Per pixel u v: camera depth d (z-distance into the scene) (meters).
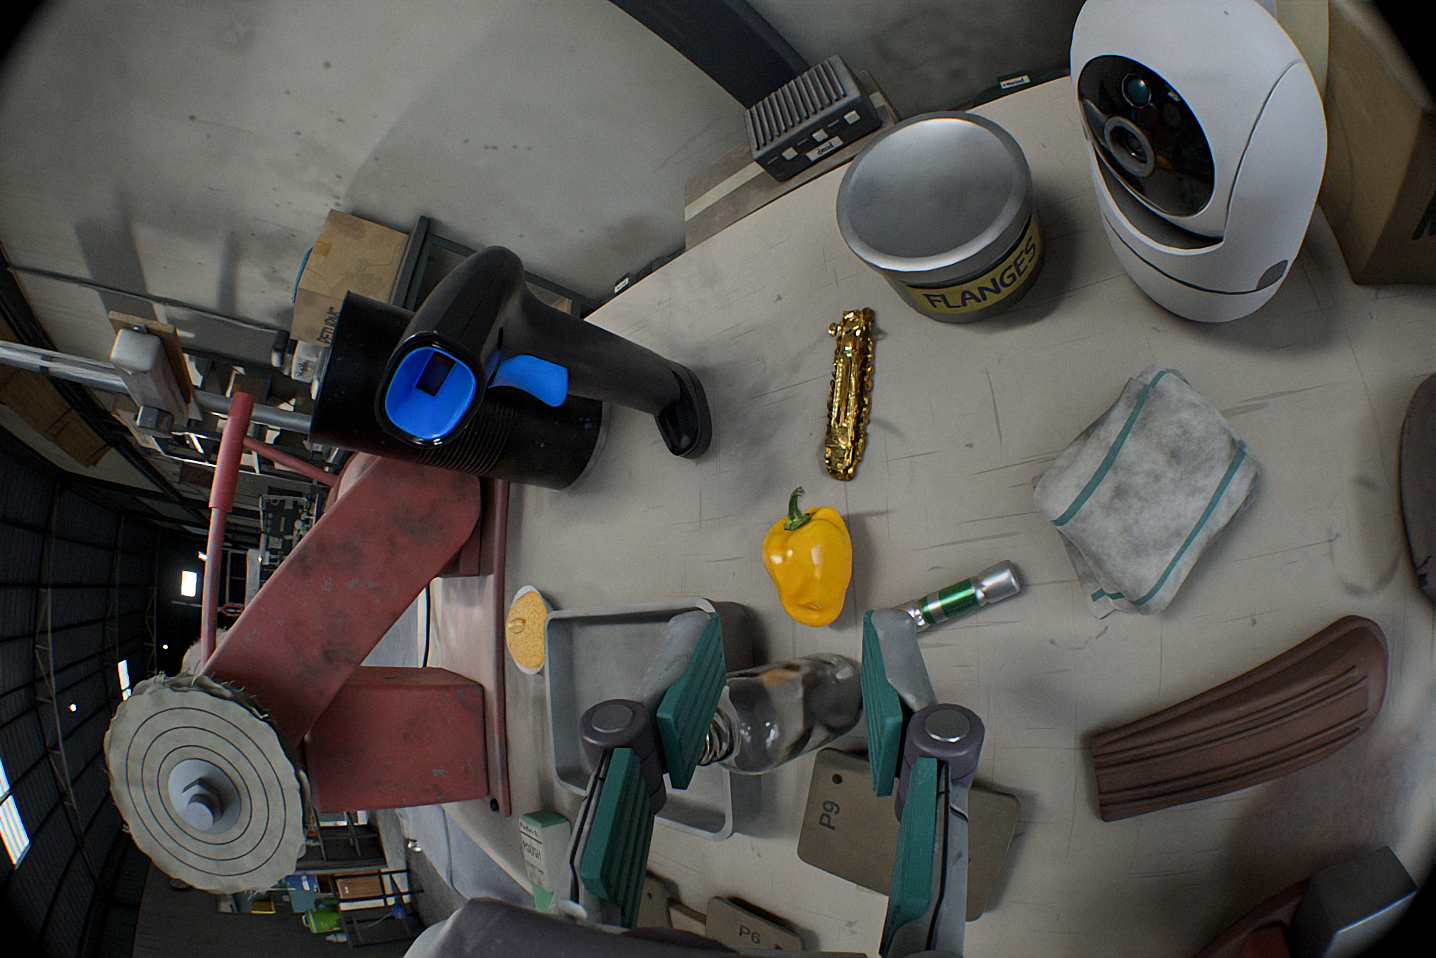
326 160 0.986
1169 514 0.106
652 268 1.374
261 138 0.811
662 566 0.303
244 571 4.896
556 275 1.733
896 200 0.172
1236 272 0.079
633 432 0.344
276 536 3.754
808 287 0.260
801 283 0.264
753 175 0.927
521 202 1.340
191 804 0.132
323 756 0.298
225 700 0.185
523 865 0.373
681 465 0.306
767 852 0.215
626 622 0.310
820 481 0.237
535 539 0.418
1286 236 0.057
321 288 1.122
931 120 0.161
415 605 1.456
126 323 0.212
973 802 0.147
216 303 1.451
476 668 0.448
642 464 0.332
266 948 1.648
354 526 0.324
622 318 0.381
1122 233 0.111
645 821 0.084
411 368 0.173
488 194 1.284
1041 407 0.170
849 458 0.225
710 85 0.974
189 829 0.137
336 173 1.047
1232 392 0.113
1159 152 0.067
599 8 0.740
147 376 0.245
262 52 0.557
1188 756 0.095
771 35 0.768
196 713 0.170
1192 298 0.103
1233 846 0.075
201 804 0.137
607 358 0.245
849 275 0.243
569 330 0.230
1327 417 0.080
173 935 1.049
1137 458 0.114
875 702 0.095
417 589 0.354
